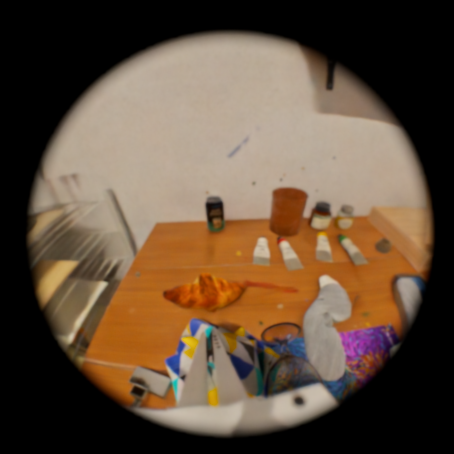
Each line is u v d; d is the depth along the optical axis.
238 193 0.576
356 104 0.423
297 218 0.493
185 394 0.092
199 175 0.540
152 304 0.352
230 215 0.622
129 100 0.415
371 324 0.294
